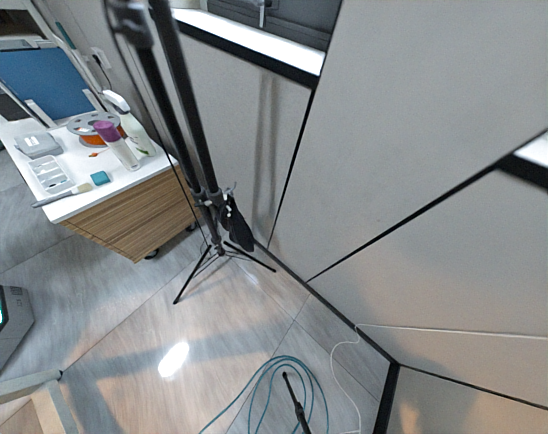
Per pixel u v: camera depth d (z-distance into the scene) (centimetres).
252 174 70.1
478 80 21.6
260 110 47.3
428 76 24.0
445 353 58.7
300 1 43.5
